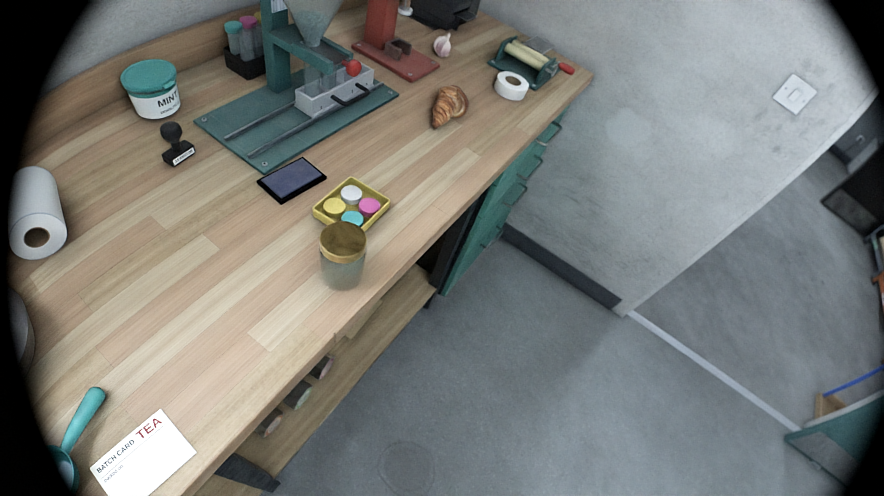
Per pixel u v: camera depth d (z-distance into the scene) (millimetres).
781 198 2983
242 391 457
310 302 544
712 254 2294
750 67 971
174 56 707
